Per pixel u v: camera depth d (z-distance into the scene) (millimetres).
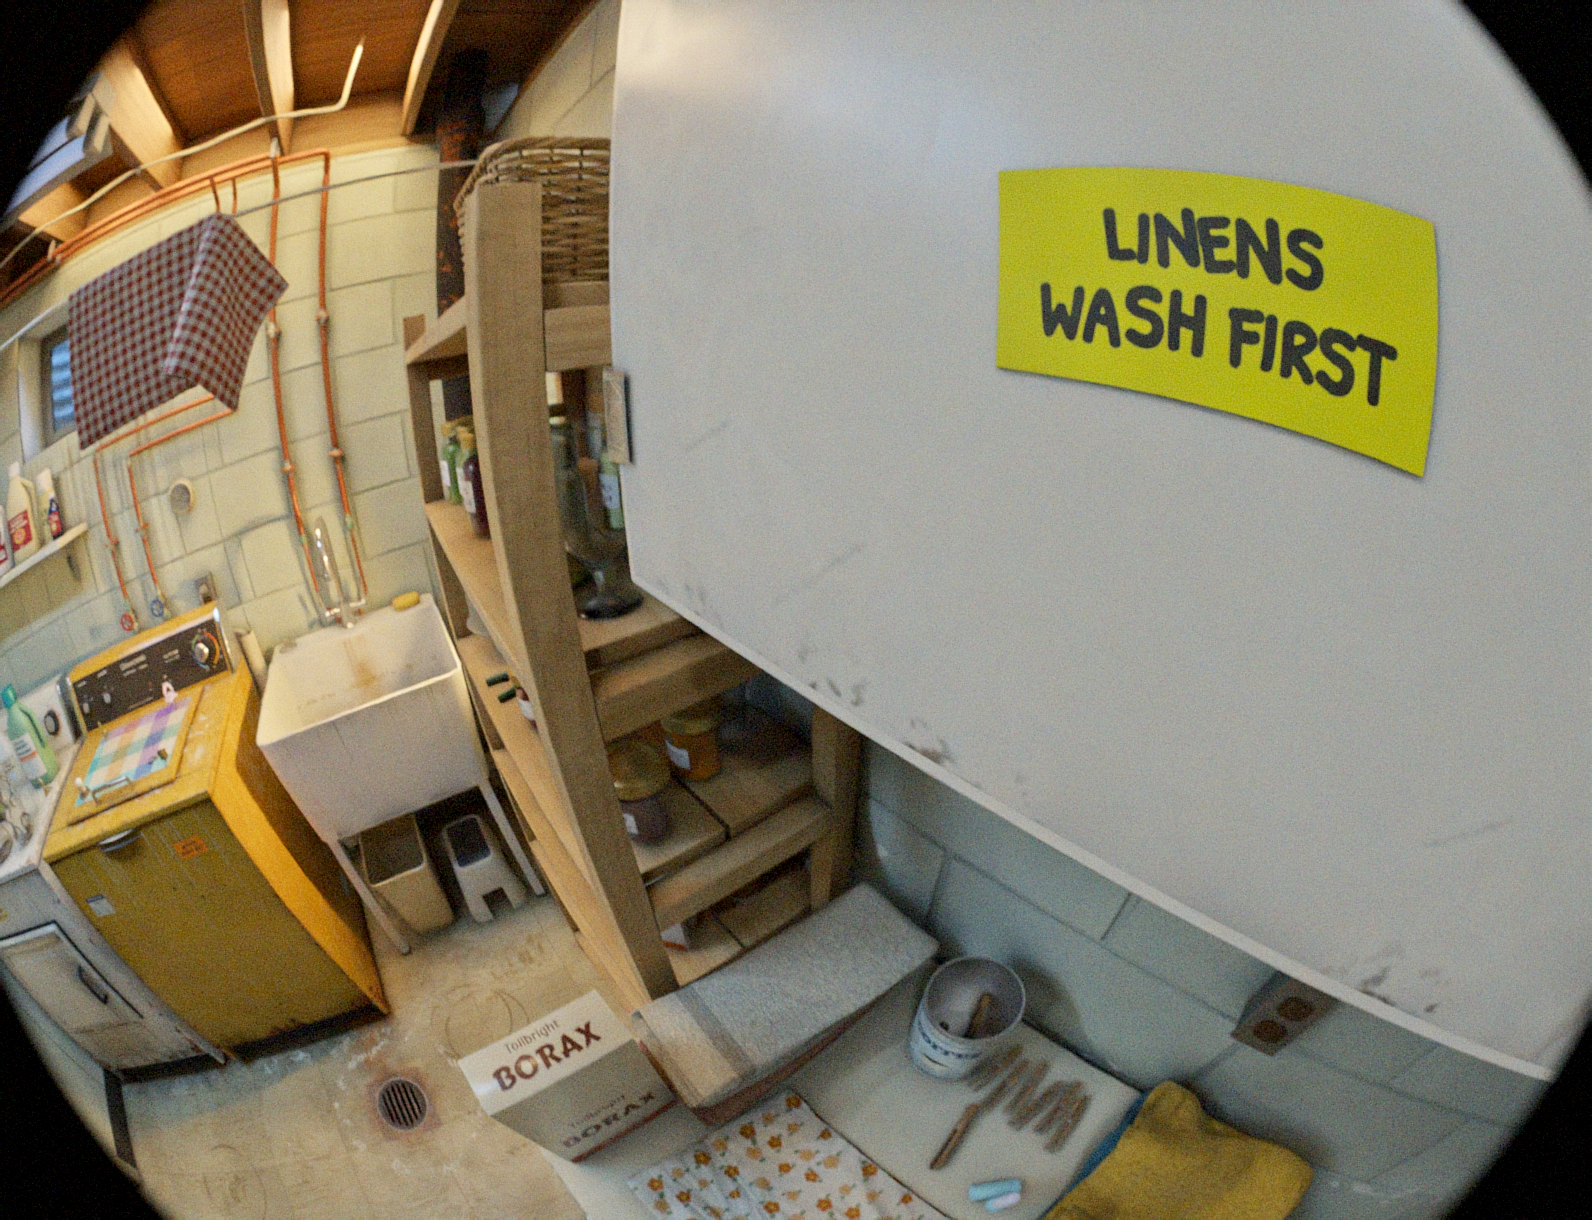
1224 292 67
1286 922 80
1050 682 120
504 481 301
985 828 535
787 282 143
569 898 1051
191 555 965
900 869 663
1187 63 50
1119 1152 303
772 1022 498
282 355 1017
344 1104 719
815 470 157
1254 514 77
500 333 268
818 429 152
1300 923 78
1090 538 103
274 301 414
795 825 623
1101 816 117
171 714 765
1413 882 55
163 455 813
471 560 588
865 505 147
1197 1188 238
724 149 142
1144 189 70
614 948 689
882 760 628
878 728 169
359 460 1299
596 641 429
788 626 189
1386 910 60
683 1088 427
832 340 138
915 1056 498
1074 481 103
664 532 237
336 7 384
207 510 976
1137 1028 426
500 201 234
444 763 1216
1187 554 89
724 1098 431
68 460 519
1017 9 66
